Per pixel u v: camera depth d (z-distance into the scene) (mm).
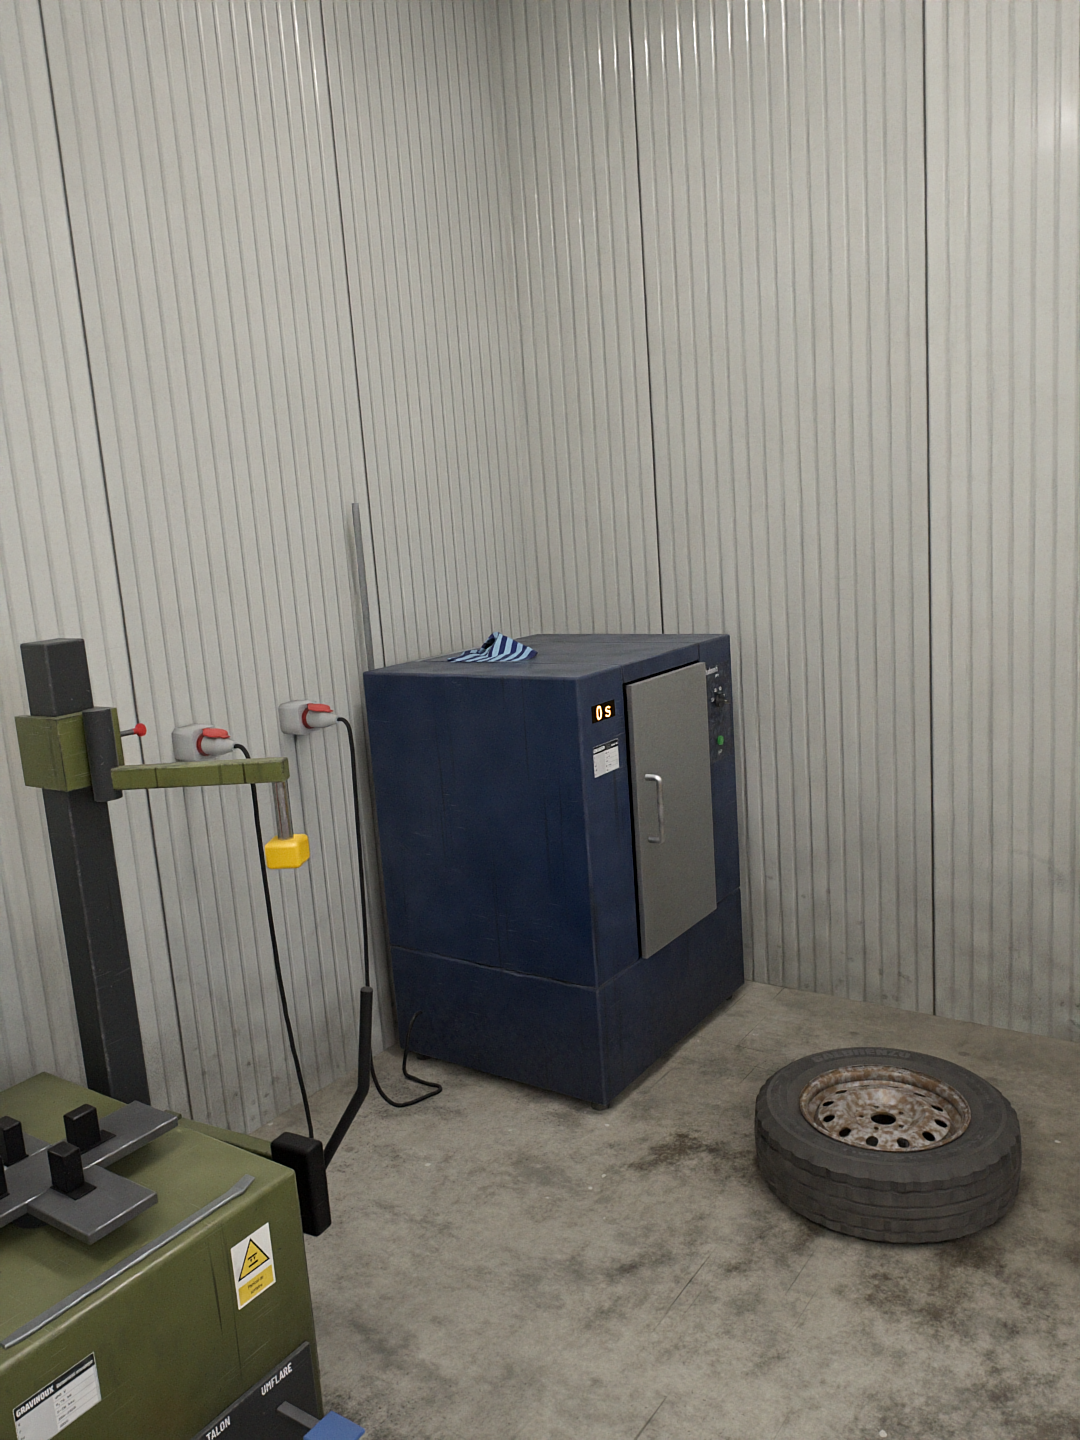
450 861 3587
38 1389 1760
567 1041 3448
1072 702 3493
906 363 3588
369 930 3887
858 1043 3776
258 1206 2116
